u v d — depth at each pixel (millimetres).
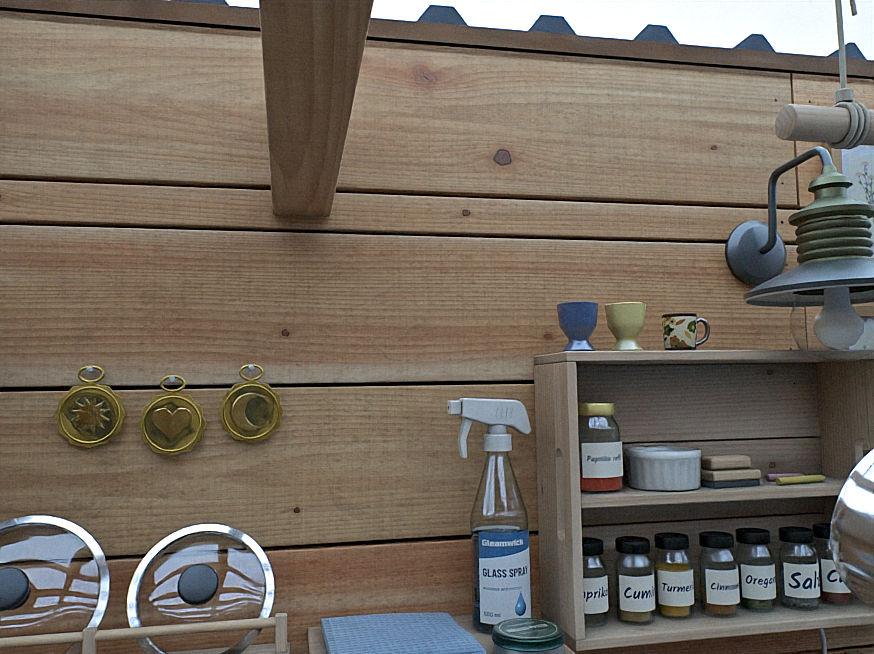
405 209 929
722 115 1033
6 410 819
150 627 736
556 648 740
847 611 895
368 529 887
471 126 958
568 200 995
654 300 988
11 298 830
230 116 897
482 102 963
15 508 813
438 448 912
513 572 823
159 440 840
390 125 936
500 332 941
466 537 928
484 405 855
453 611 899
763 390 998
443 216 939
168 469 848
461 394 924
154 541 839
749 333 1012
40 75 857
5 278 831
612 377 956
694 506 964
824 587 925
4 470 814
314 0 449
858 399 944
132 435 843
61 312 839
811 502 999
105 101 869
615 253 982
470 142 955
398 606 887
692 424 973
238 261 883
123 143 869
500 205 955
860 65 1085
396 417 905
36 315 834
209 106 893
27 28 858
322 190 804
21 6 858
